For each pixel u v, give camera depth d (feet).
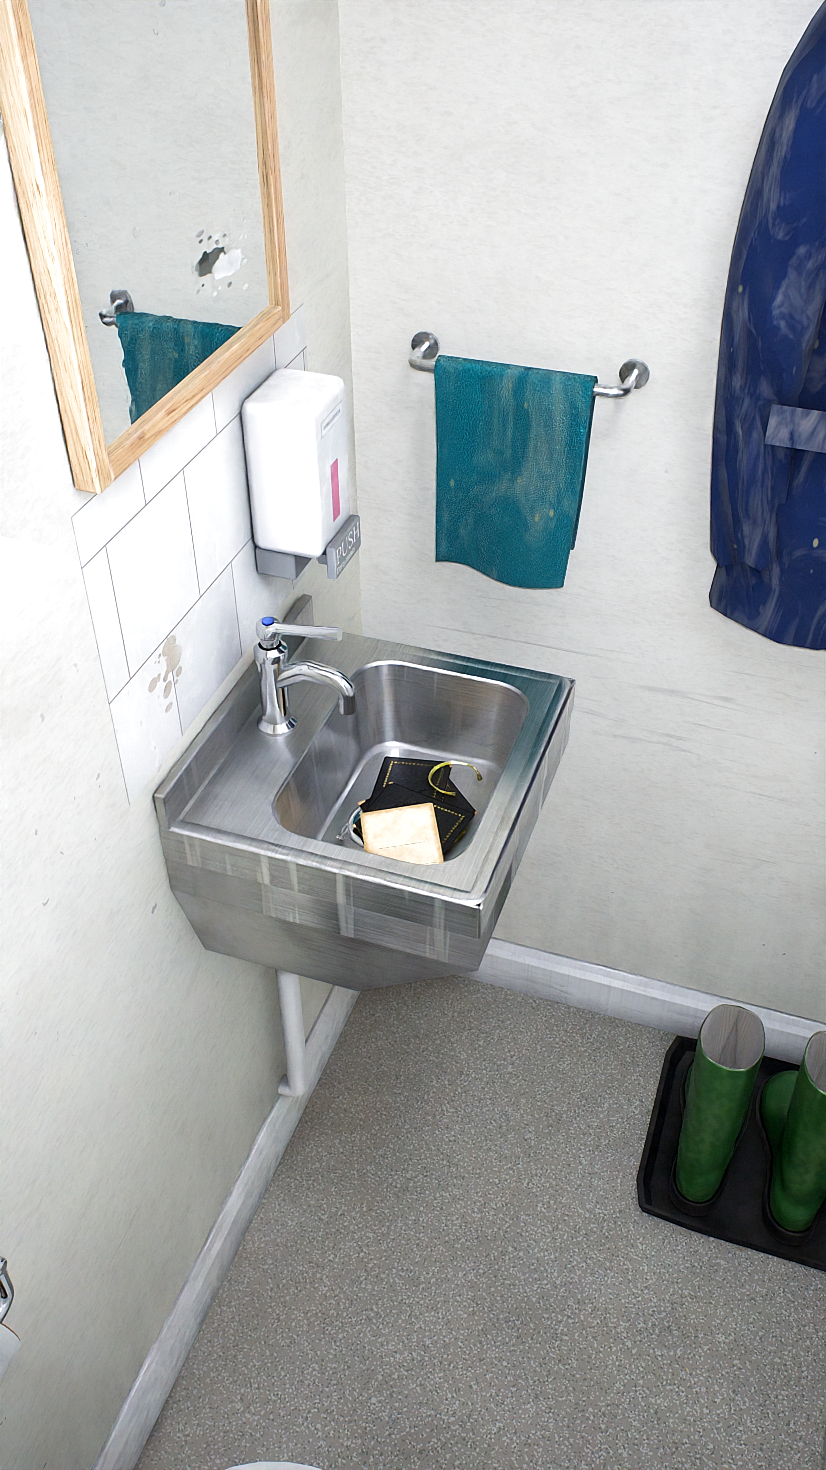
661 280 4.685
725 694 5.710
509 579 5.362
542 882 6.844
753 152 4.324
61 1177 4.318
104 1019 4.377
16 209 3.025
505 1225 6.291
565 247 4.727
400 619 6.060
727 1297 6.012
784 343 4.235
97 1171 4.582
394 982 4.719
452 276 4.938
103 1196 4.678
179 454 4.033
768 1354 5.810
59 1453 4.789
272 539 4.647
